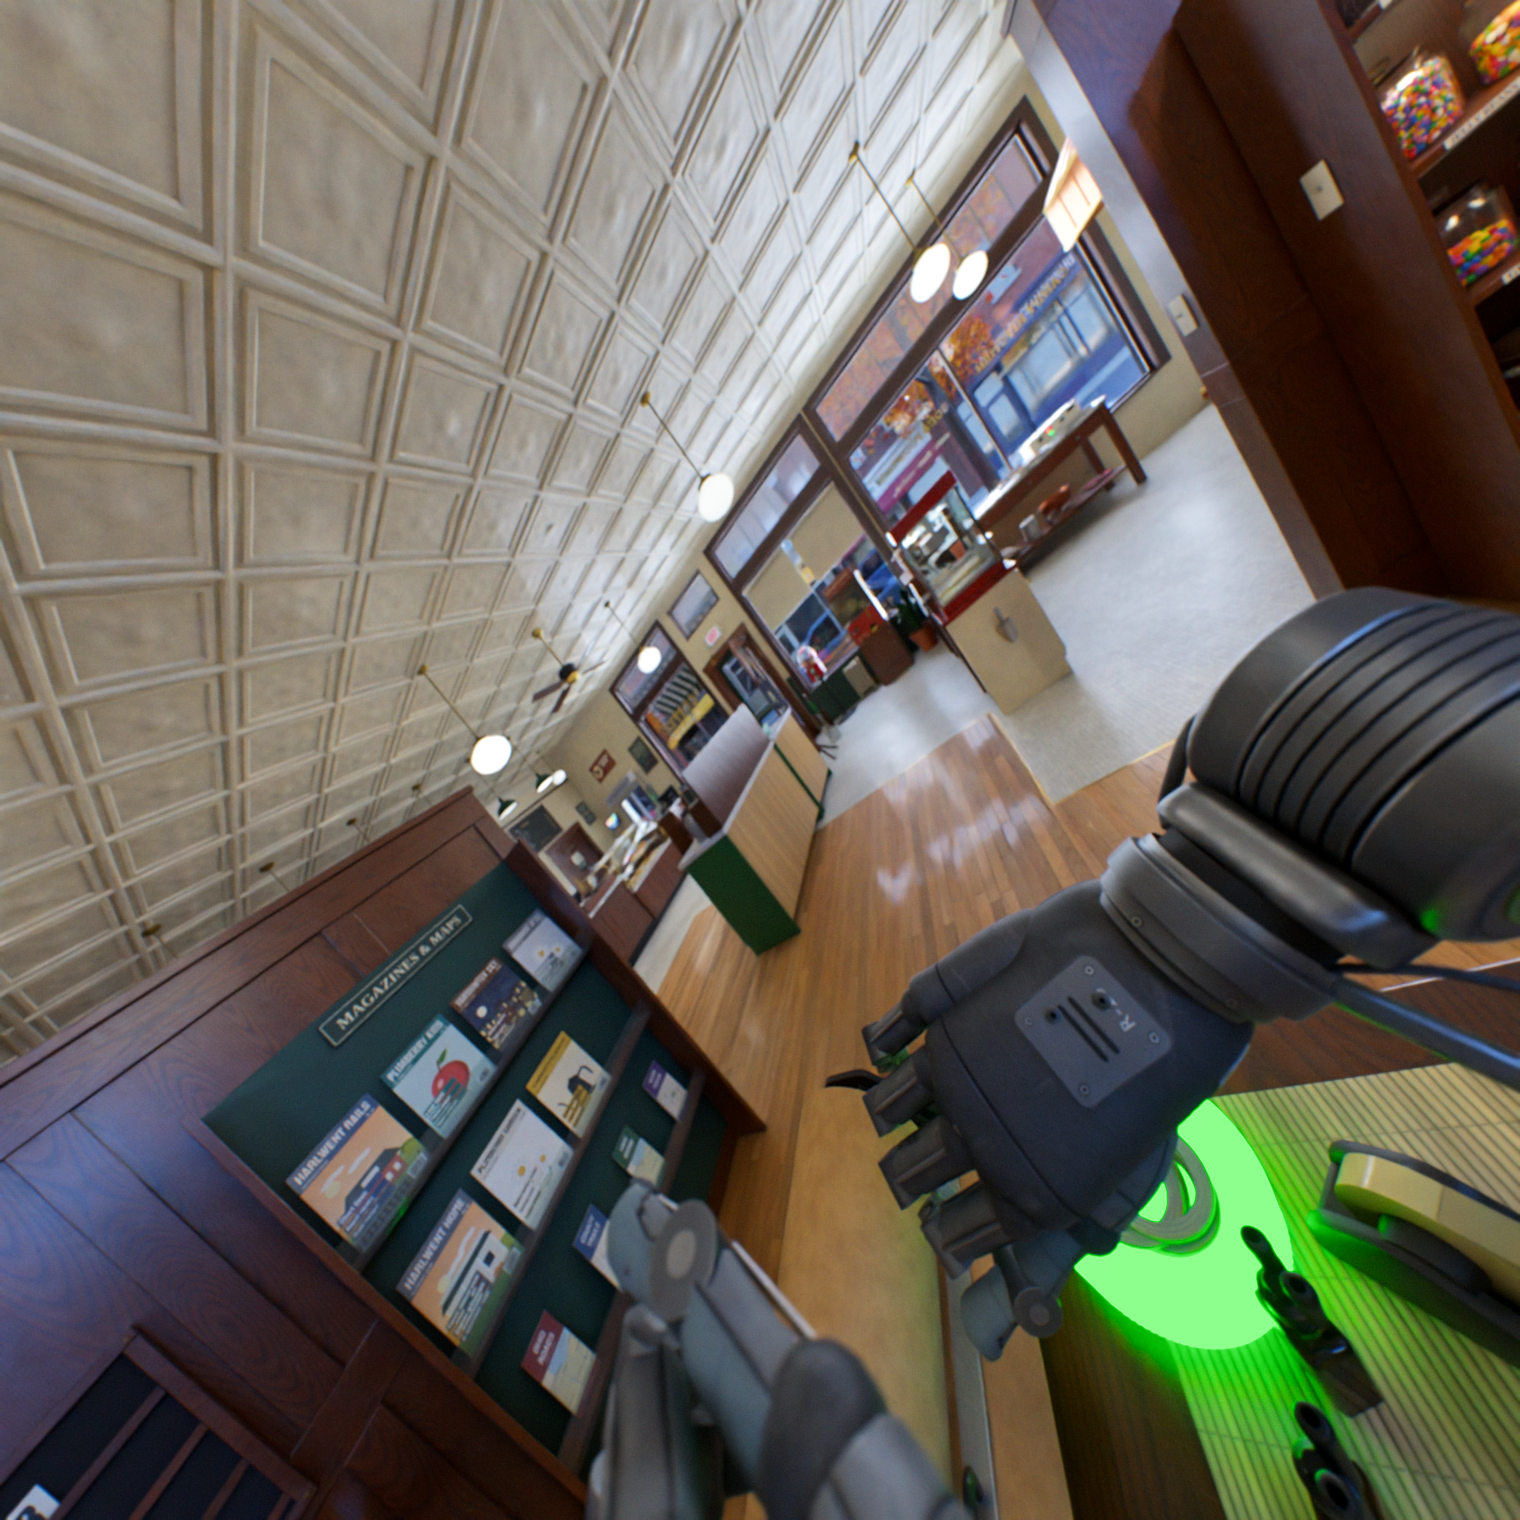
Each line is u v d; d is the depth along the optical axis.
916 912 2.199
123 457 1.405
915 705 4.501
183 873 3.077
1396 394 1.149
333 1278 1.038
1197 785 0.155
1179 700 1.864
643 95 1.809
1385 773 0.106
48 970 2.680
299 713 2.871
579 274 2.175
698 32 1.789
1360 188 0.976
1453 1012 0.289
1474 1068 0.115
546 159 1.729
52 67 0.881
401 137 1.379
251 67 1.075
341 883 1.401
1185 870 0.143
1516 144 0.979
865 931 2.412
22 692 1.633
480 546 3.096
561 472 3.188
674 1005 3.727
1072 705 2.431
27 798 1.907
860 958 2.279
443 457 2.361
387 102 1.291
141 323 1.242
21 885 2.162
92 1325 0.804
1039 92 3.865
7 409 1.159
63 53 0.876
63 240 1.047
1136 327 4.243
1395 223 0.959
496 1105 1.414
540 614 4.508
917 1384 0.280
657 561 5.995
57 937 2.577
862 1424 0.067
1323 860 0.124
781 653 6.893
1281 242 1.183
